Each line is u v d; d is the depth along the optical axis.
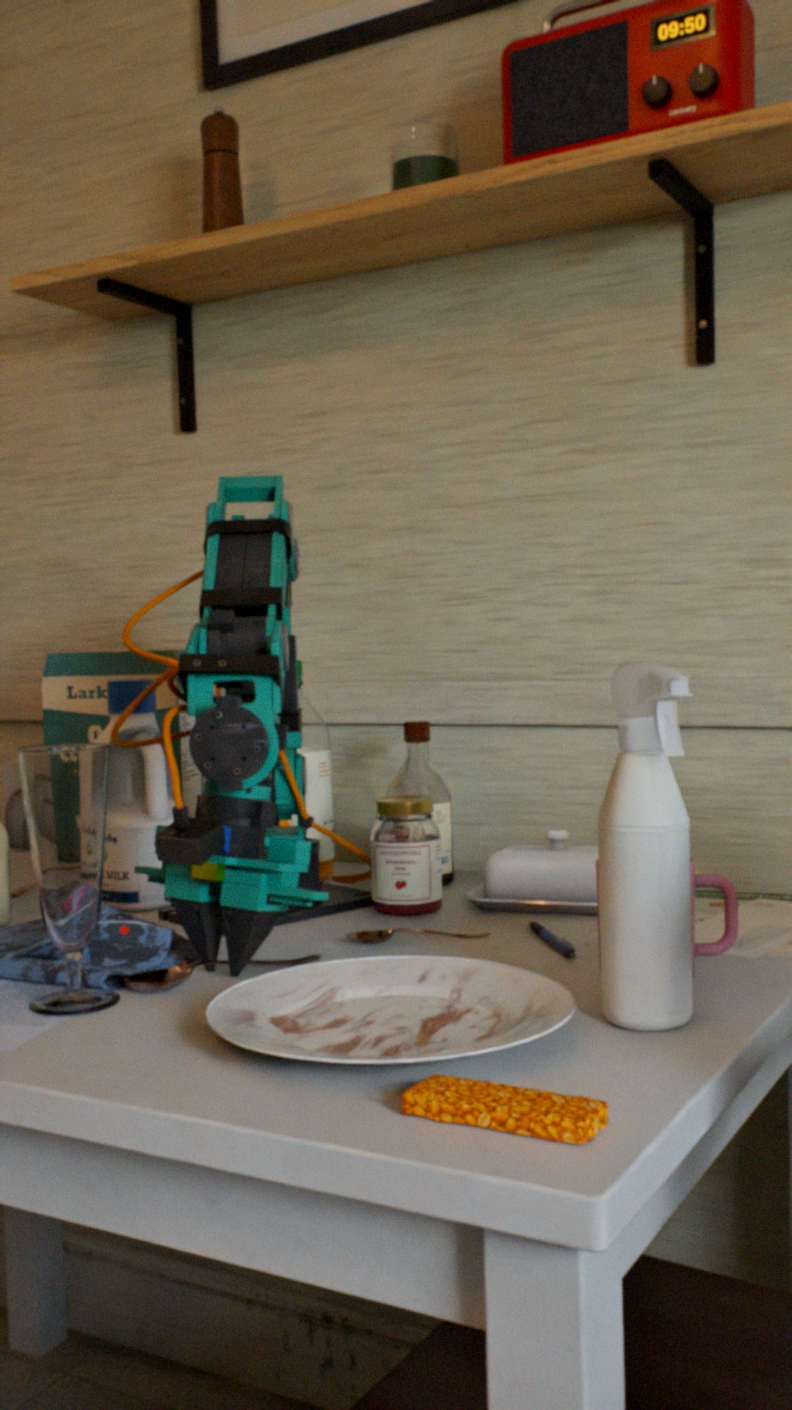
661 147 1.261
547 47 1.370
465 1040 0.919
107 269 1.608
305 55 1.648
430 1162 0.721
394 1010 0.998
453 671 1.623
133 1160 0.878
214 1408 1.785
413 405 1.626
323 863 1.561
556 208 1.421
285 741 1.132
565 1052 0.902
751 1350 1.063
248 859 1.095
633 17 1.327
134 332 1.836
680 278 1.451
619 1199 0.689
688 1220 1.520
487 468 1.582
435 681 1.622
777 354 1.405
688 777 1.484
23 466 1.957
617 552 1.508
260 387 1.737
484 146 1.556
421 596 1.638
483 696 1.589
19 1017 1.025
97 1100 0.838
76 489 1.908
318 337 1.687
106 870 1.420
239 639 1.117
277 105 1.694
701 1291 1.158
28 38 1.894
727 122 1.229
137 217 1.819
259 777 1.080
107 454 1.875
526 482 1.558
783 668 1.424
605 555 1.515
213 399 1.776
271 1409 1.779
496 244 1.544
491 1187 0.699
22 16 1.897
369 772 1.693
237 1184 0.836
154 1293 1.916
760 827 1.448
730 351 1.429
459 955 1.184
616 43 1.334
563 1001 0.955
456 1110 0.771
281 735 1.128
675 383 1.461
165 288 1.693
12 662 1.995
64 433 1.912
